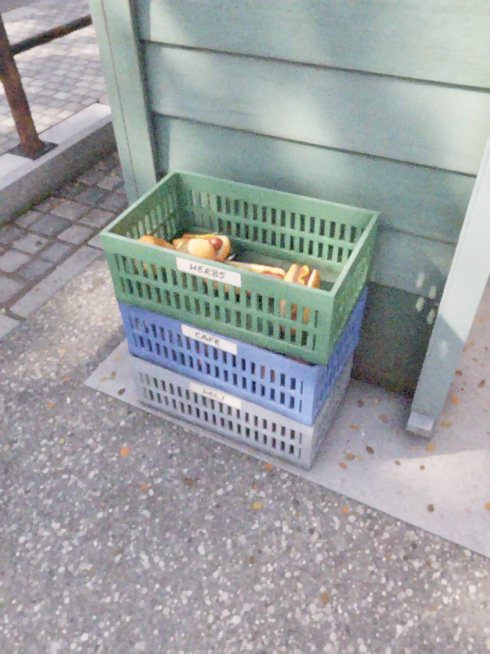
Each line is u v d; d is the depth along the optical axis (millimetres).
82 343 1358
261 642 863
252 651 854
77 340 1366
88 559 965
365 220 935
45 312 1446
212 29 885
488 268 825
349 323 970
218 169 1054
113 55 980
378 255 1010
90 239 1704
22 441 1149
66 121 2044
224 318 897
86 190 1915
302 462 1061
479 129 797
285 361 884
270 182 1017
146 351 1074
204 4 869
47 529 1007
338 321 859
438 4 728
